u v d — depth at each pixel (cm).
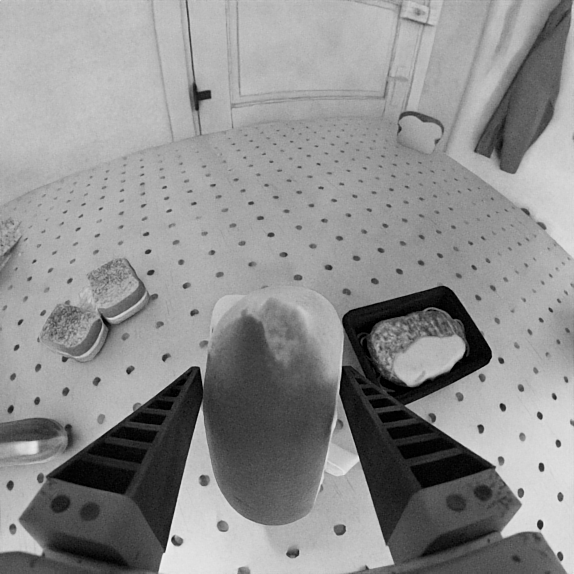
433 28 77.0
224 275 39.6
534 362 31.8
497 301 38.9
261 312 9.1
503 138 94.2
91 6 38.5
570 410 26.7
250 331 9.2
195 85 66.6
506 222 54.1
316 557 18.8
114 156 72.2
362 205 52.1
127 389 28.2
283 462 9.6
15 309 33.2
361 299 38.0
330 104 93.1
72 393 26.7
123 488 5.4
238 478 10.3
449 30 80.1
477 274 42.4
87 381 28.0
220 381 9.4
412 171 64.1
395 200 54.3
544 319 36.8
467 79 104.4
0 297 34.4
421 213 52.1
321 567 18.2
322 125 80.7
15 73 39.5
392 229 48.0
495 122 94.3
